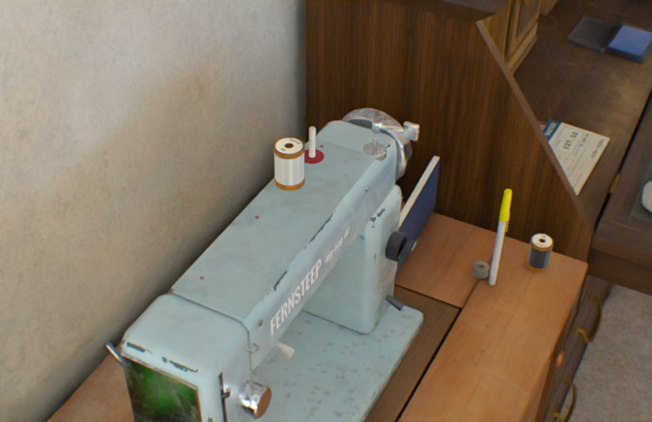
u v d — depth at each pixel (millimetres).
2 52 757
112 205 981
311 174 865
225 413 715
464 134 1213
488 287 1123
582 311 1491
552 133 1389
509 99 1149
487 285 1126
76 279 961
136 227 1039
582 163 1330
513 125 1168
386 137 918
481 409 975
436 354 1038
